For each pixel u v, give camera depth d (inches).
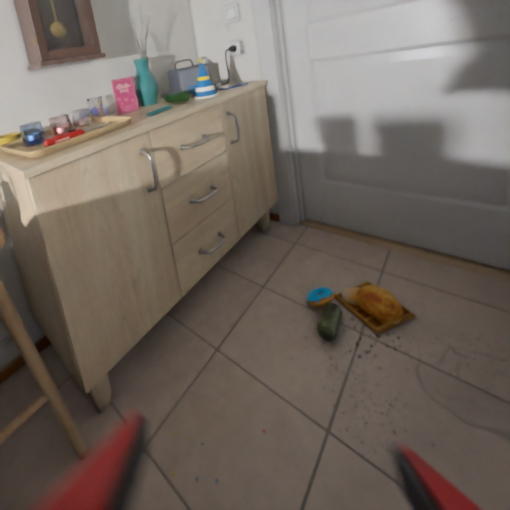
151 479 27.55
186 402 33.19
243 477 26.53
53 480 28.83
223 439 29.40
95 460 3.20
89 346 30.37
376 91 47.32
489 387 29.39
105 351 31.68
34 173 26.18
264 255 53.83
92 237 30.66
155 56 59.35
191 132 41.46
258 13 54.82
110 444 3.42
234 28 59.70
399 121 46.09
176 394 34.20
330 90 52.24
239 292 46.74
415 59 42.92
